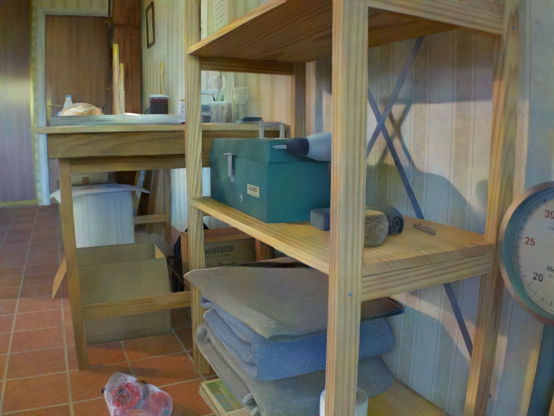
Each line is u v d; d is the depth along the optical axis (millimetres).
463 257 772
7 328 1686
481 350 840
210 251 1648
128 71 3978
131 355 1533
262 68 1367
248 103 1945
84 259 1799
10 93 4419
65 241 1361
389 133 1158
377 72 1178
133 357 1520
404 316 1156
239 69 1335
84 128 1232
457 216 977
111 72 4148
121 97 2810
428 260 731
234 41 1072
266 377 916
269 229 908
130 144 1326
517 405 850
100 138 1284
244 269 1324
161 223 3271
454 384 1008
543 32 746
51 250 2885
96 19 4667
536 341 810
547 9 731
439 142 1007
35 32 4381
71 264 1374
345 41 596
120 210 1949
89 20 4636
